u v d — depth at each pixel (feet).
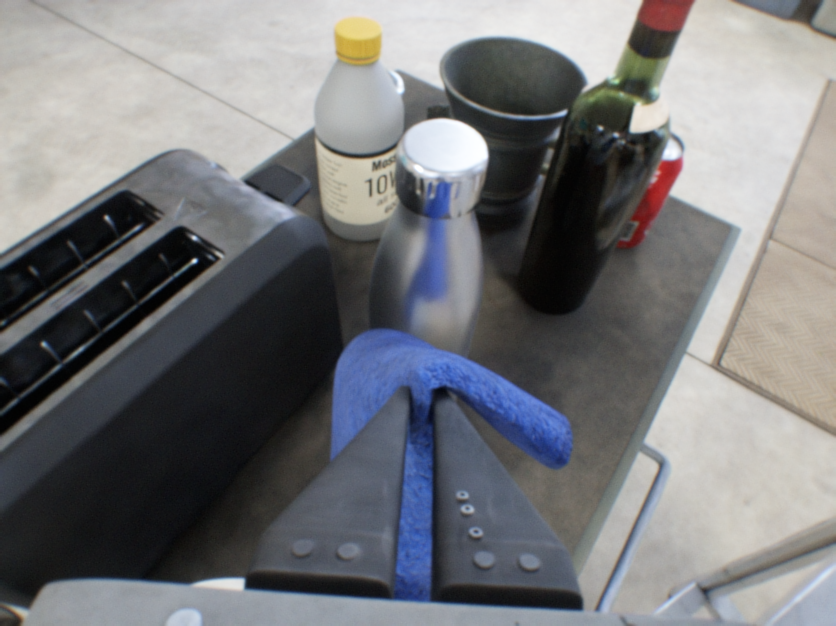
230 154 6.058
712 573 3.206
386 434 0.526
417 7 8.375
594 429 1.538
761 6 9.219
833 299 5.416
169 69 6.946
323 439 1.463
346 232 1.845
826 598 1.634
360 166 1.615
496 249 1.914
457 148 0.851
